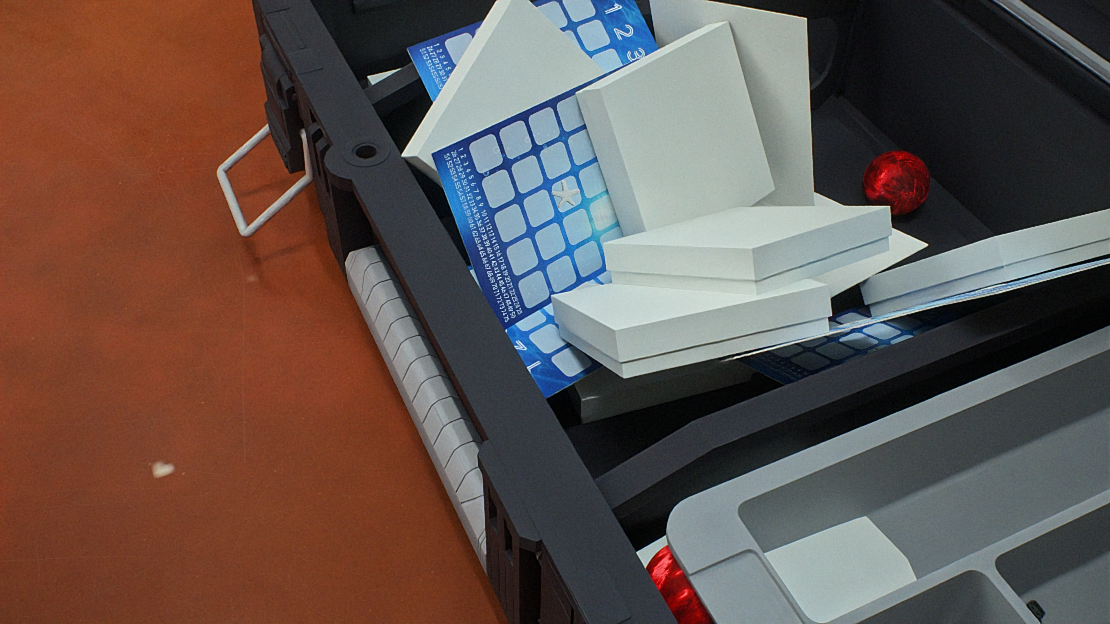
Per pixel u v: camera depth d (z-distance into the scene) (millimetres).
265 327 566
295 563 470
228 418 524
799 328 418
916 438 377
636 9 549
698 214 517
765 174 543
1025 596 383
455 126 463
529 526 344
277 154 666
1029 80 526
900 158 582
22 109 692
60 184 642
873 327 520
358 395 536
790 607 327
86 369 544
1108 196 503
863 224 453
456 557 474
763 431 370
